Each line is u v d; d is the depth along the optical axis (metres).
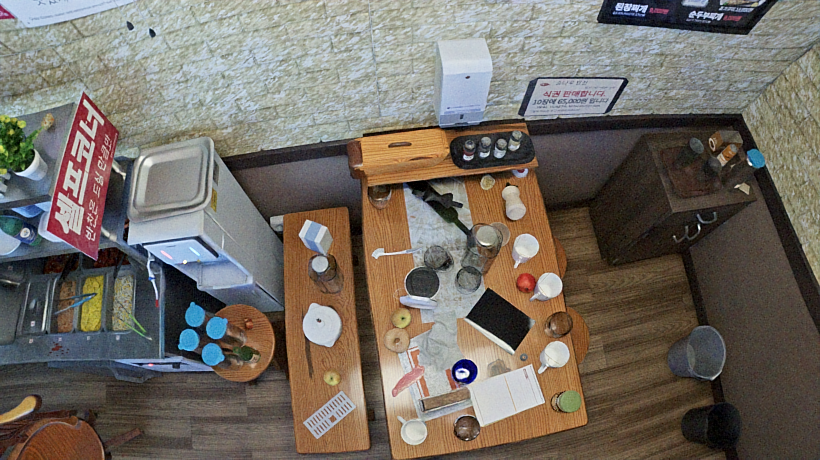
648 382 2.089
